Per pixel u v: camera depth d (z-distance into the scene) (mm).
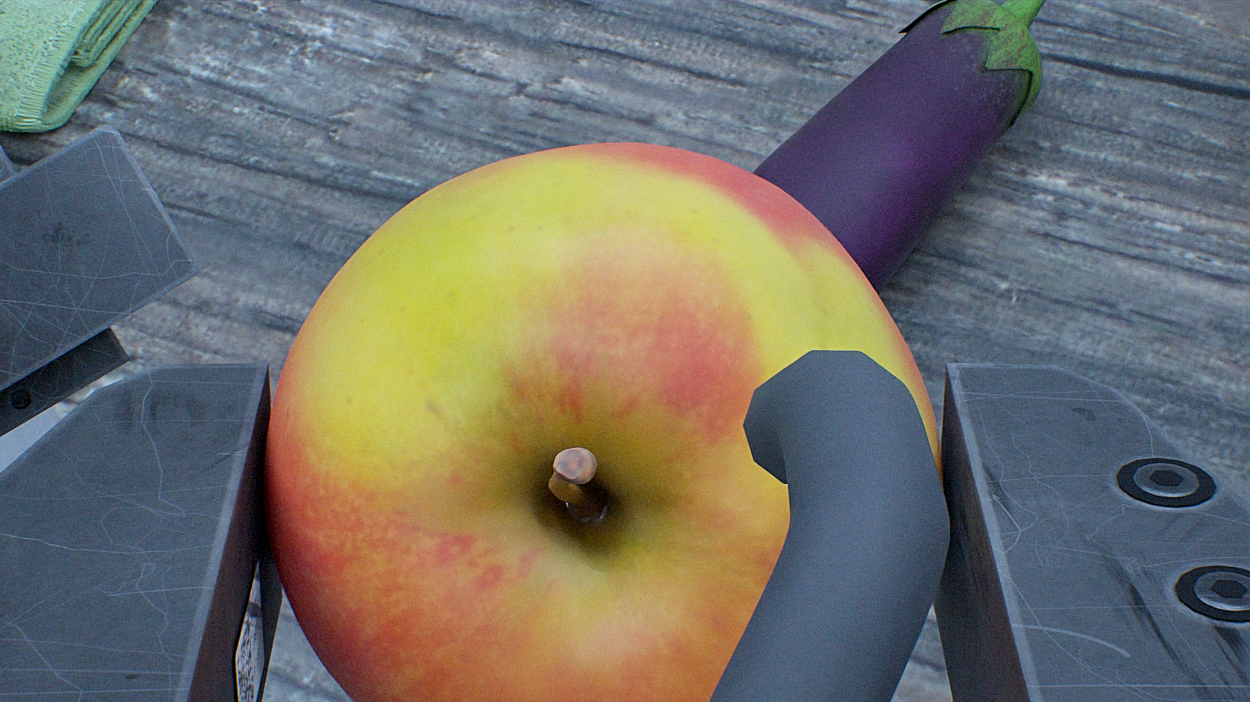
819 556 67
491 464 229
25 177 401
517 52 670
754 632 66
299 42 675
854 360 79
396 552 229
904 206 595
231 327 626
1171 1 669
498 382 227
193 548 221
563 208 231
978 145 609
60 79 653
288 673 573
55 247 402
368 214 643
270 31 678
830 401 74
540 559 231
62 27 656
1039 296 620
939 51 609
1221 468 591
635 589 231
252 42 676
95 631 210
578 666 230
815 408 75
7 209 400
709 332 226
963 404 245
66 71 667
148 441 238
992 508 228
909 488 69
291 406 238
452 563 229
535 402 227
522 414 228
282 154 654
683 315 226
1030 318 616
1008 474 234
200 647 209
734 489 227
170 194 649
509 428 228
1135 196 635
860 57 664
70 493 230
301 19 679
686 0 677
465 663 230
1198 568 220
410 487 228
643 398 225
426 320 230
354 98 664
